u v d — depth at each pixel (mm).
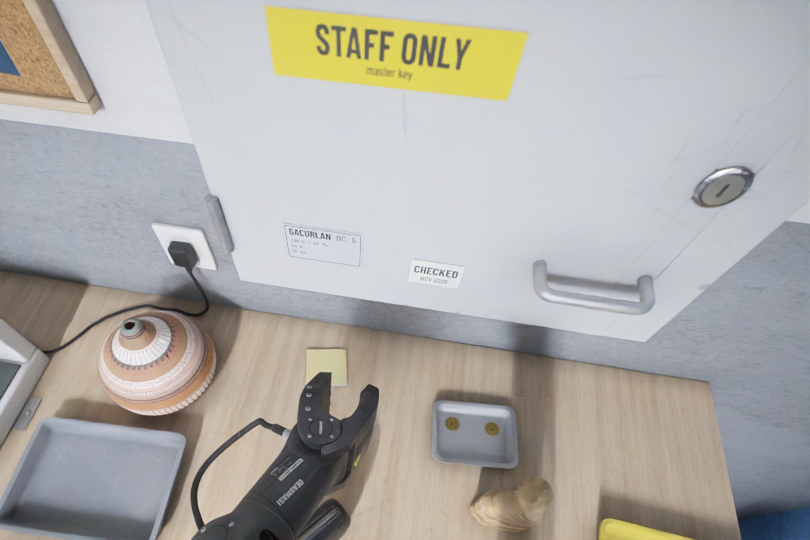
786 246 500
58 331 797
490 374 762
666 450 702
